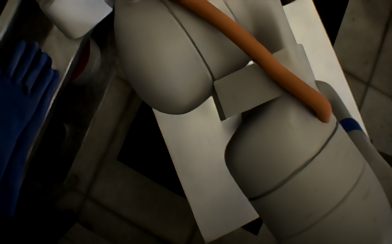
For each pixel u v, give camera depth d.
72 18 0.397
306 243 0.192
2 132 0.682
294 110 0.200
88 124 1.328
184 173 0.841
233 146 0.214
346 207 0.186
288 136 0.196
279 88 0.203
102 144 1.522
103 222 1.472
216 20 0.198
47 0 0.396
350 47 1.594
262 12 0.210
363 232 0.184
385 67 1.582
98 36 1.378
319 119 0.201
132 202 1.486
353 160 0.199
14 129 0.685
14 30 0.728
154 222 1.475
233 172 0.216
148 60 0.207
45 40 0.726
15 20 0.731
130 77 0.220
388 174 0.361
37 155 1.308
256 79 0.208
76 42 0.726
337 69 0.881
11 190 0.674
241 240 1.466
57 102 0.734
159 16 0.212
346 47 1.594
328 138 0.201
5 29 0.722
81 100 1.341
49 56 0.719
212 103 0.866
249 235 1.469
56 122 1.273
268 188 0.198
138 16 0.217
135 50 0.211
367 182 0.195
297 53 0.206
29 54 0.709
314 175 0.190
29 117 0.689
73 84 1.256
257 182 0.202
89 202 1.484
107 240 1.383
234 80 0.213
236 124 0.859
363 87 1.567
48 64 0.716
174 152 0.848
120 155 1.514
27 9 0.735
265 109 0.208
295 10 0.902
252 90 0.209
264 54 0.194
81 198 1.486
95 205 1.482
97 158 1.512
